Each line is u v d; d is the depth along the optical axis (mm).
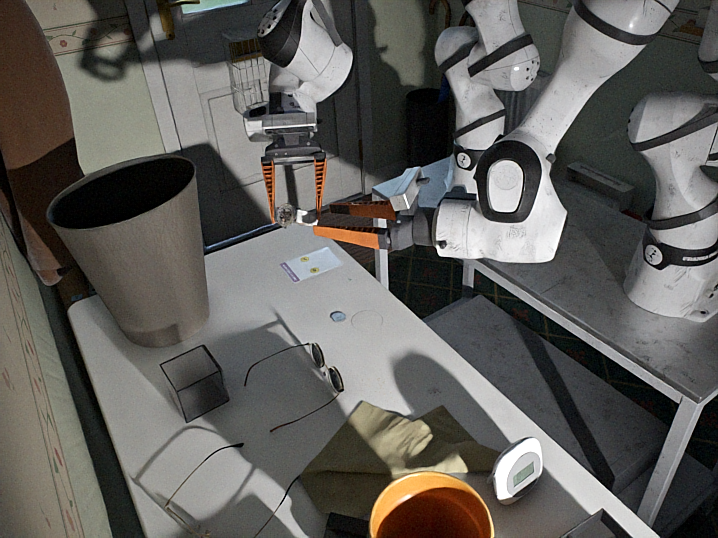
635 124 979
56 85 1181
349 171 2933
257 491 877
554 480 868
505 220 827
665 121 946
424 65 2862
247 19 2308
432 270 2506
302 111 1055
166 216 990
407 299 2362
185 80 2293
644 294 1118
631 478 1411
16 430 507
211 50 2291
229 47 2322
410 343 1109
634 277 1140
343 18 2521
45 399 750
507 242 838
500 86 1263
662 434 1420
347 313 1186
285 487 880
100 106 2172
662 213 1036
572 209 1418
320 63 1033
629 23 707
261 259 1350
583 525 757
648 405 1888
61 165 1209
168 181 1145
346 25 2544
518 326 1742
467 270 1945
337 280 1274
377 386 1028
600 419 1463
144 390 1048
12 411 522
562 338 2145
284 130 1000
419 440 929
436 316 1945
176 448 946
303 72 1042
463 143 1393
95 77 2117
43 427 649
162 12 2131
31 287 1205
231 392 1034
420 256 2591
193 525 840
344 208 994
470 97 1346
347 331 1144
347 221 2838
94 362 1111
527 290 1197
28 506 441
